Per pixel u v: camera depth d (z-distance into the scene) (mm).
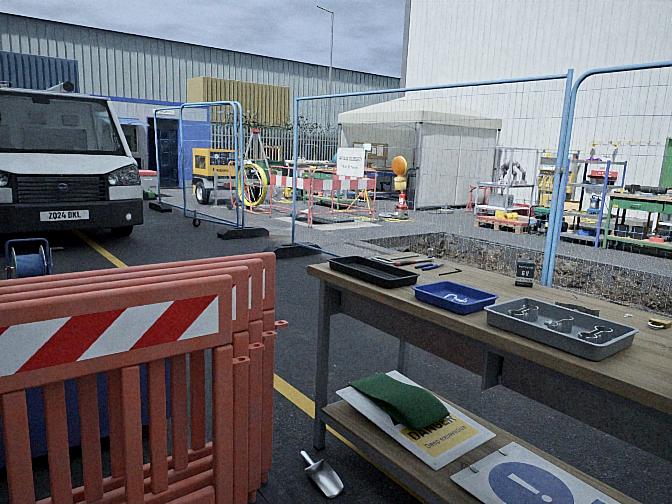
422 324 1813
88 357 1279
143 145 14570
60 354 1237
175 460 1661
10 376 1179
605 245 7863
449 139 12037
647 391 1126
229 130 20479
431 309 1636
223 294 1483
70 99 6868
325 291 2167
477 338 1488
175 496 1597
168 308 1386
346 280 1968
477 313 1615
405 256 2402
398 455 1948
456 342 1694
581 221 11138
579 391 1366
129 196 6510
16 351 1176
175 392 1614
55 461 1353
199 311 1445
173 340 1412
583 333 1354
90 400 1454
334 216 10024
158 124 17615
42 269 4175
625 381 1164
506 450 1971
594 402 1336
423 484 1790
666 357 1317
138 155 14536
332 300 2193
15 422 1207
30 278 1374
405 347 2562
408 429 2081
